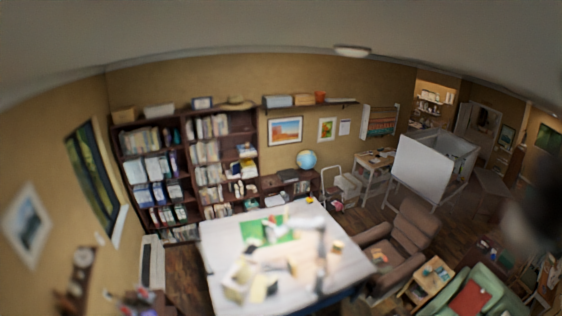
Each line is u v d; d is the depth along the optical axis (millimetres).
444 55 930
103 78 1734
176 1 296
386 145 4084
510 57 330
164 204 2439
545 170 210
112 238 1599
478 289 1258
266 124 2887
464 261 1781
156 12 338
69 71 967
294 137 3133
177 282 2226
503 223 2768
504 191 302
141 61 1900
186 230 2744
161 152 2318
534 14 75
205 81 2333
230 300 1447
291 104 2658
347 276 1683
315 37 1201
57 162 892
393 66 3310
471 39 358
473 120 6136
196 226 2877
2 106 307
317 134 3284
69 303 486
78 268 782
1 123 315
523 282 1137
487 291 1177
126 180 2087
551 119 2784
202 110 2209
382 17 426
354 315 1914
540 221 217
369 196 299
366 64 3082
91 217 1245
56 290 493
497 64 539
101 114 1715
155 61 1987
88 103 1416
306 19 588
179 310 1631
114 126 1805
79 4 143
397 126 3991
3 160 335
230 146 2792
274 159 3176
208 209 2779
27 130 564
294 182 3055
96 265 1077
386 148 4025
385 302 2013
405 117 3989
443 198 289
